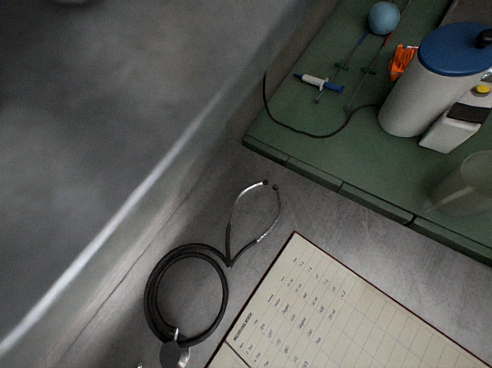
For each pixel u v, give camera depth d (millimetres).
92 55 128
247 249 468
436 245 442
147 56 123
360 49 723
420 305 413
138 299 468
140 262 493
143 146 104
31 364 94
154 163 100
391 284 427
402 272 432
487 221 522
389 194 561
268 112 657
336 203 487
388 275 432
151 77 118
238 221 498
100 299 457
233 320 435
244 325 418
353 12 777
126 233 100
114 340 449
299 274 436
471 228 520
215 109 110
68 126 113
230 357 406
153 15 134
